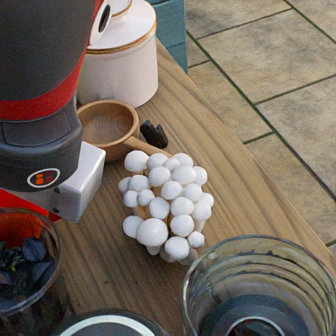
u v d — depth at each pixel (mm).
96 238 542
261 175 584
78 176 456
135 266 518
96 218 559
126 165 506
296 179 1750
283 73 2109
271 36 2275
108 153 587
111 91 638
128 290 501
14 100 360
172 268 515
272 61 2163
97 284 507
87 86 641
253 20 2367
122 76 626
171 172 493
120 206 568
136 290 501
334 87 2037
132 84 640
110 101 627
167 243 450
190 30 2341
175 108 664
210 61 2197
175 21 1336
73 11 325
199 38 2307
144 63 634
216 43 2266
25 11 310
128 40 601
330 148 1831
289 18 2355
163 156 497
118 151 590
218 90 2065
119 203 571
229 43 2260
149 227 446
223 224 544
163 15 1311
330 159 1798
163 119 652
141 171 516
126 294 498
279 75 2102
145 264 519
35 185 407
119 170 602
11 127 382
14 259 480
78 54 355
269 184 575
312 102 1989
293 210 550
